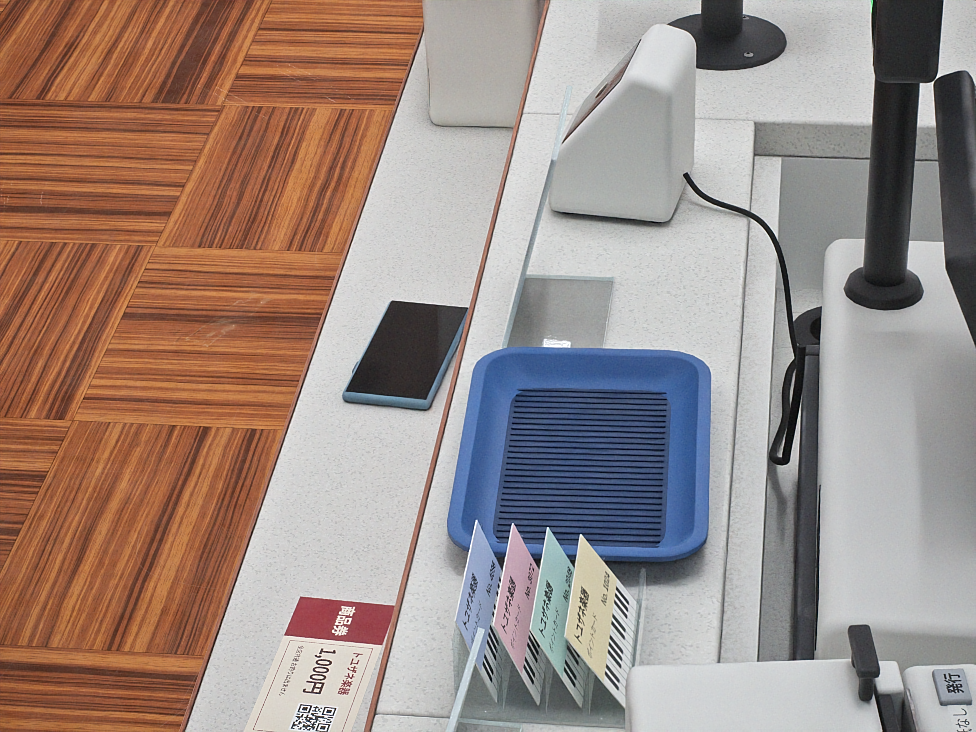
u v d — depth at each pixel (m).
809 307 1.859
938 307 1.484
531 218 1.695
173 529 2.947
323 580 1.788
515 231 1.680
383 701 1.267
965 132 1.305
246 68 4.021
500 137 2.374
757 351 1.600
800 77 1.870
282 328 3.330
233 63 4.038
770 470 1.680
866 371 1.427
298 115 3.872
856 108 1.824
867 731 1.055
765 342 1.609
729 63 1.884
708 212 1.696
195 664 2.732
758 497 1.463
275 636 1.735
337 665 1.706
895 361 1.435
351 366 2.033
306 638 1.732
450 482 1.431
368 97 3.919
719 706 1.072
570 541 1.371
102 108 3.911
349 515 1.856
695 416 1.450
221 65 4.033
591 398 1.493
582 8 1.987
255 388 3.206
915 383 1.414
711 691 1.080
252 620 1.751
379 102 3.903
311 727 1.652
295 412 1.978
